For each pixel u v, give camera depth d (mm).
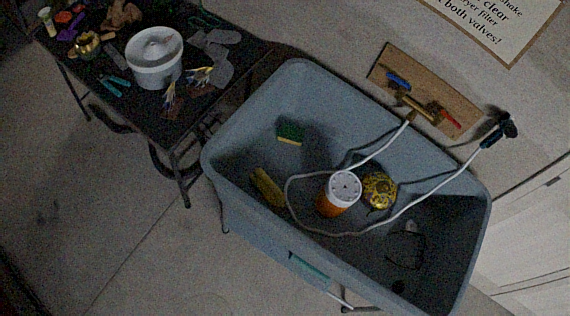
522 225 1089
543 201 930
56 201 1519
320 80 1104
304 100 1222
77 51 931
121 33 1132
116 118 1815
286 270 1606
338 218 1136
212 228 1639
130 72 1054
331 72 1181
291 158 1210
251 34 1267
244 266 1580
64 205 1522
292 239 904
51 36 1074
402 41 896
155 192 1666
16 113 1689
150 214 1609
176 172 1241
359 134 1182
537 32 569
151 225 1585
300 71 1118
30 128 1668
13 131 1630
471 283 1683
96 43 950
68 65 1027
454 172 1024
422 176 1134
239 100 1710
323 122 1249
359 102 1074
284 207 1122
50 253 1385
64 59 1037
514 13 583
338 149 1261
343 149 1265
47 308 1245
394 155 1149
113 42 1106
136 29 1152
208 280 1517
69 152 1661
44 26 1101
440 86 914
